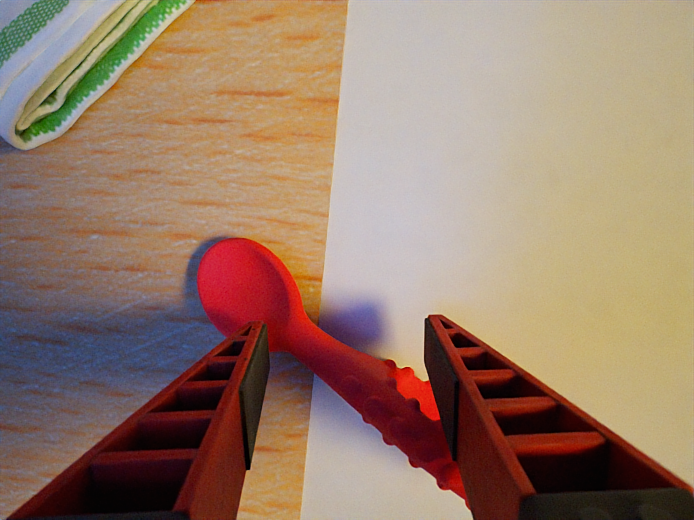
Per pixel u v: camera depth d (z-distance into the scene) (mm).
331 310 190
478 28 179
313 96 186
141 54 193
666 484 85
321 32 184
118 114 195
